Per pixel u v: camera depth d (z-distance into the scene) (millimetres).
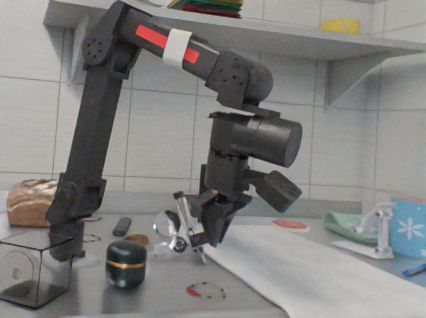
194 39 649
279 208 579
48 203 998
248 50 1345
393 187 1351
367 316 670
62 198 751
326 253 965
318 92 1420
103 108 746
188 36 647
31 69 1176
